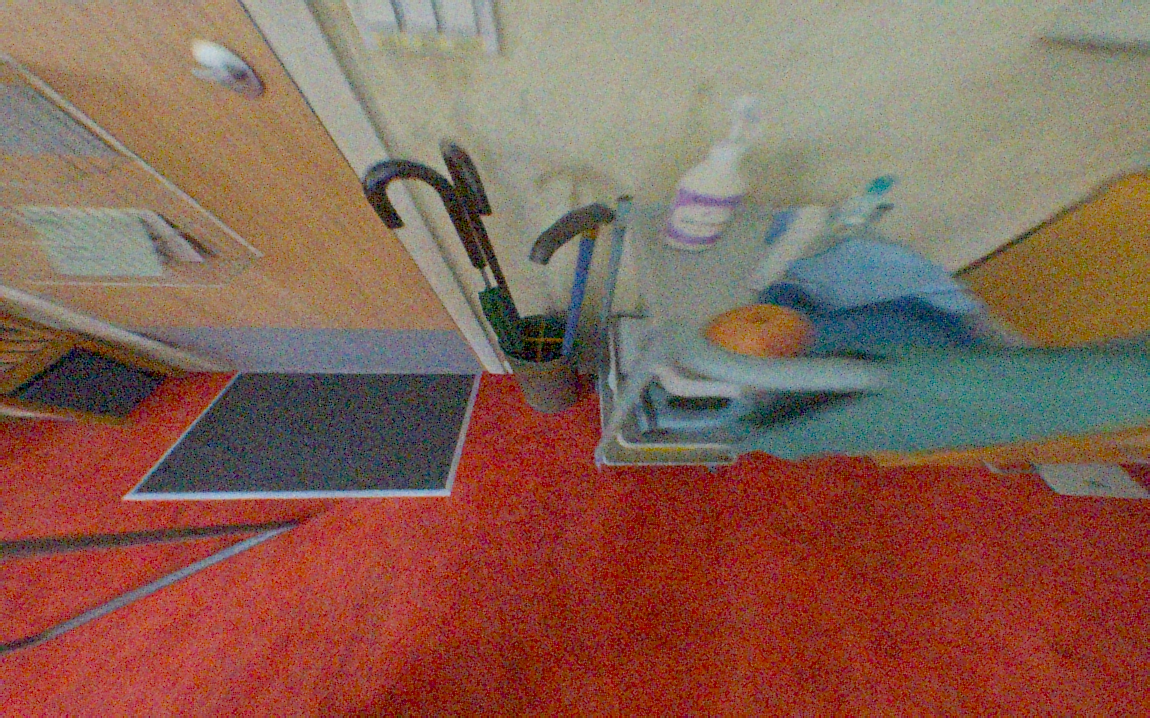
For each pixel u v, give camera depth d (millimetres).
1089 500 925
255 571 733
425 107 379
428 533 798
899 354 133
